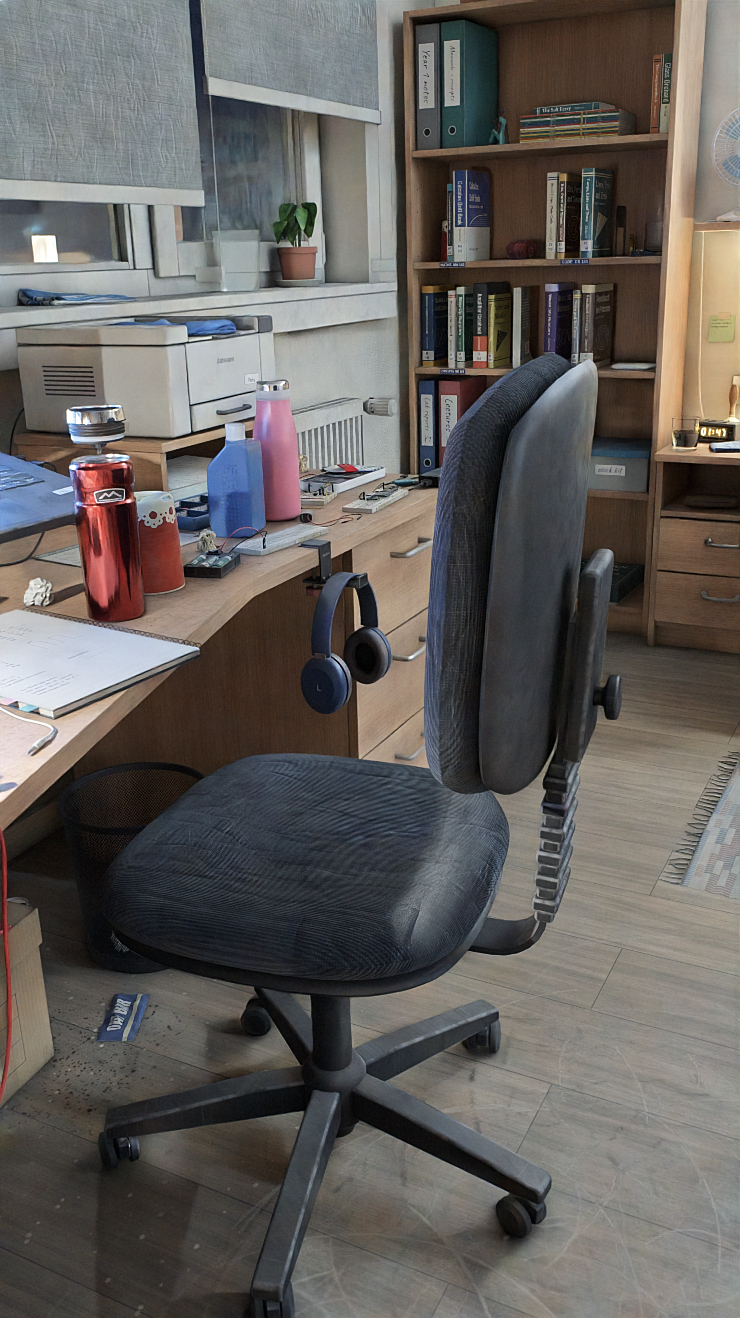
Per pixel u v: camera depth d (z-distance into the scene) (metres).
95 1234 1.437
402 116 3.473
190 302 2.568
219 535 1.766
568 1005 1.843
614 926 2.053
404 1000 1.868
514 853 2.311
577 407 1.073
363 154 3.307
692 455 3.228
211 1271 1.379
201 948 1.212
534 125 3.282
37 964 1.699
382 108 3.356
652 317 3.537
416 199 3.499
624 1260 1.377
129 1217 1.461
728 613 3.321
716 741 2.802
